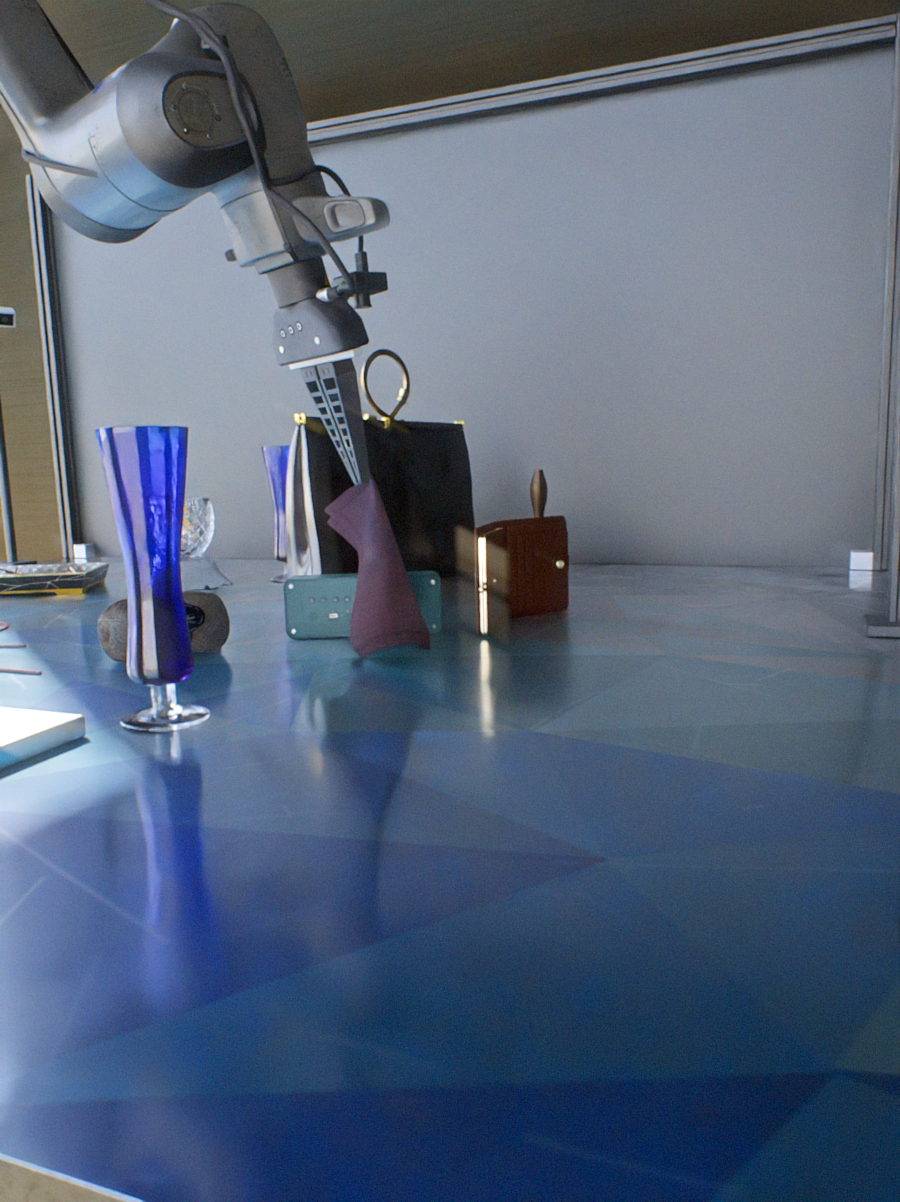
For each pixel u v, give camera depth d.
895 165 1.211
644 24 1.414
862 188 1.255
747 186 1.306
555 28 1.466
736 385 1.354
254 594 1.247
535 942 0.333
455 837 0.428
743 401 1.354
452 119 1.434
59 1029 0.290
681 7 1.390
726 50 1.262
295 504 1.201
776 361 1.329
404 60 1.570
